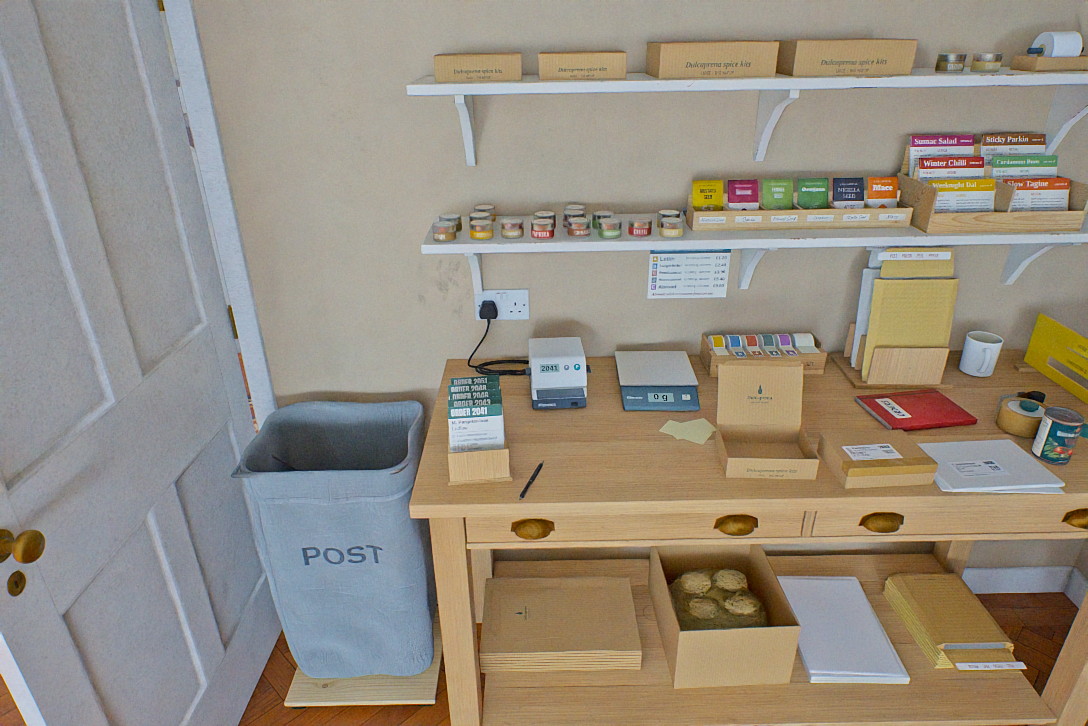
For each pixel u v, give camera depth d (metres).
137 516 1.444
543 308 1.851
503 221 1.549
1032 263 1.809
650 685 1.765
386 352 1.904
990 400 1.659
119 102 1.405
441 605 1.479
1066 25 1.564
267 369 1.907
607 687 1.761
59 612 1.219
